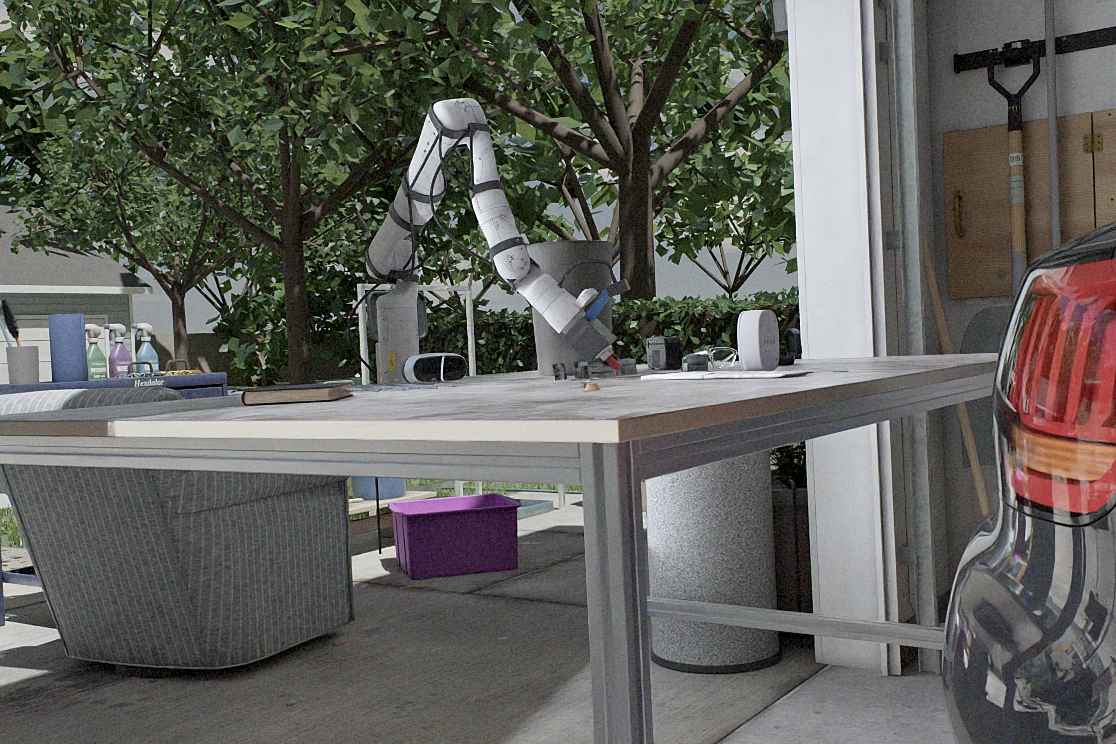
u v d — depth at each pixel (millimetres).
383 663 3566
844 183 3235
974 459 3249
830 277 3270
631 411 1226
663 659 3377
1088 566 866
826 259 3274
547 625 3938
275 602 3590
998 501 1080
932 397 1973
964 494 3585
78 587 3521
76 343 4176
